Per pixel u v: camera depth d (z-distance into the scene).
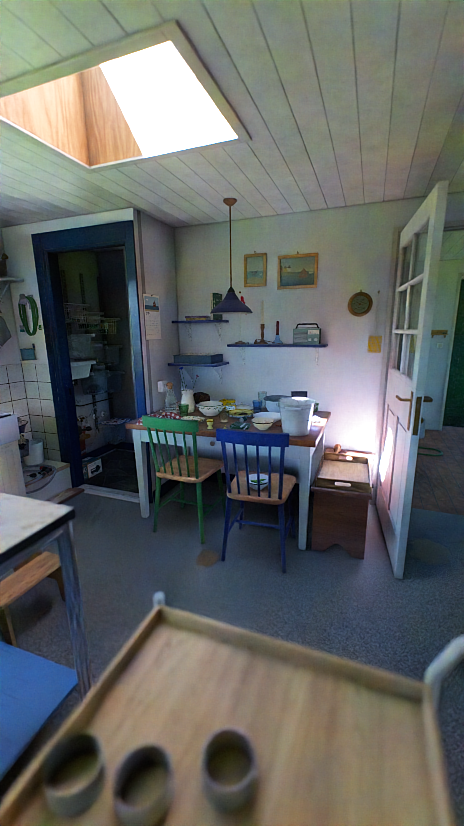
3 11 0.937
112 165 1.789
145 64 1.613
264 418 2.385
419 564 2.145
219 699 0.619
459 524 2.574
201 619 0.752
